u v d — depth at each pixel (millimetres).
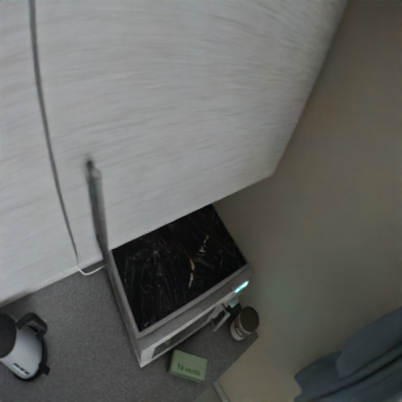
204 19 220
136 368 711
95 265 885
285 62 353
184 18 206
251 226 833
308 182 584
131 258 660
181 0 191
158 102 259
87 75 185
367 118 398
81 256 342
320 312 627
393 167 368
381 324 396
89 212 297
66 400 569
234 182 526
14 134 165
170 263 688
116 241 380
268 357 905
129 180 311
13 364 455
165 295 625
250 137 443
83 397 596
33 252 265
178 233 760
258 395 1040
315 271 621
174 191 398
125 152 276
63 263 322
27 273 278
